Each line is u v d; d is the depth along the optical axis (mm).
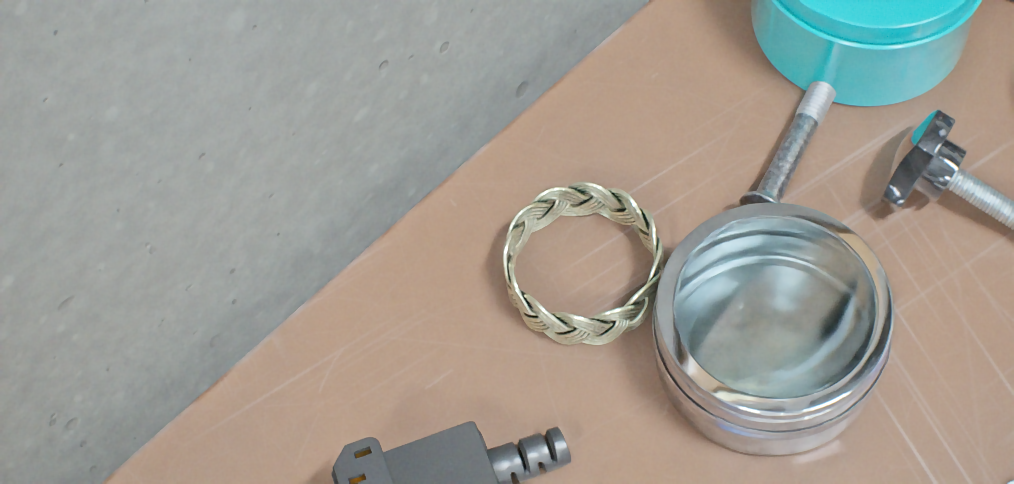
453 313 562
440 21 563
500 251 572
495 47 601
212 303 567
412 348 556
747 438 521
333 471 517
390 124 581
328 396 550
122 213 496
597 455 535
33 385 517
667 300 522
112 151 474
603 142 589
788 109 592
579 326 540
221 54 484
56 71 435
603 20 651
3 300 479
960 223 567
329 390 551
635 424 540
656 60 604
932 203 571
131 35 449
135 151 482
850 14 552
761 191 562
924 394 538
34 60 426
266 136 528
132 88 463
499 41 601
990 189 556
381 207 613
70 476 567
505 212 578
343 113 554
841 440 533
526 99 644
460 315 561
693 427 536
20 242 468
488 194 582
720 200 576
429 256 572
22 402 518
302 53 515
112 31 442
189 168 508
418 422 544
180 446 544
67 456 558
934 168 552
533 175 585
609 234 572
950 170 551
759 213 534
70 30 429
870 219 569
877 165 579
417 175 618
